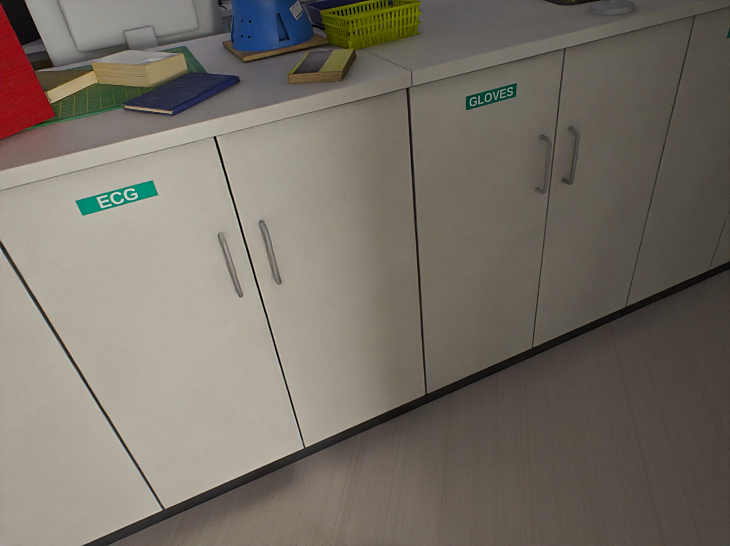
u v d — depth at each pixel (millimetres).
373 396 1492
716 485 1370
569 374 1716
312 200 1091
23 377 1026
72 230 924
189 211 994
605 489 1393
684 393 1611
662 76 1325
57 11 1410
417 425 1618
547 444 1518
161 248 1008
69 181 882
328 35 1256
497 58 1079
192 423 1264
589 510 1352
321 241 1152
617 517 1331
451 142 1162
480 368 1637
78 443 1157
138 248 990
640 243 1659
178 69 1144
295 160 1031
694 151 1530
